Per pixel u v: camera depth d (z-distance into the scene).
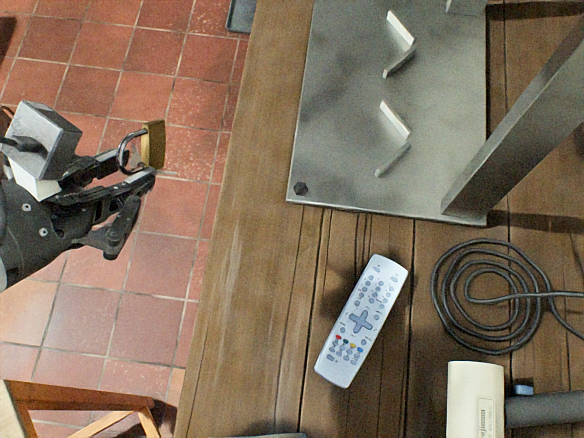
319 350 0.700
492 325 0.717
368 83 0.838
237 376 0.685
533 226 0.770
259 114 0.827
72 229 0.402
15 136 0.340
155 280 1.603
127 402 1.193
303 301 0.723
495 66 0.870
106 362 1.514
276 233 0.757
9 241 0.357
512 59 0.876
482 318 0.720
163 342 1.538
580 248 0.759
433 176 0.782
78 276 1.602
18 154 0.361
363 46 0.863
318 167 0.783
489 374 0.628
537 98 0.476
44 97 1.825
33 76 1.854
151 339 1.540
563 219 0.775
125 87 1.846
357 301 0.701
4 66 1.867
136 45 1.911
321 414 0.671
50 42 1.908
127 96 1.833
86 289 1.588
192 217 1.679
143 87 1.848
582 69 0.432
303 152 0.791
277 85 0.847
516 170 0.607
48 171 0.360
